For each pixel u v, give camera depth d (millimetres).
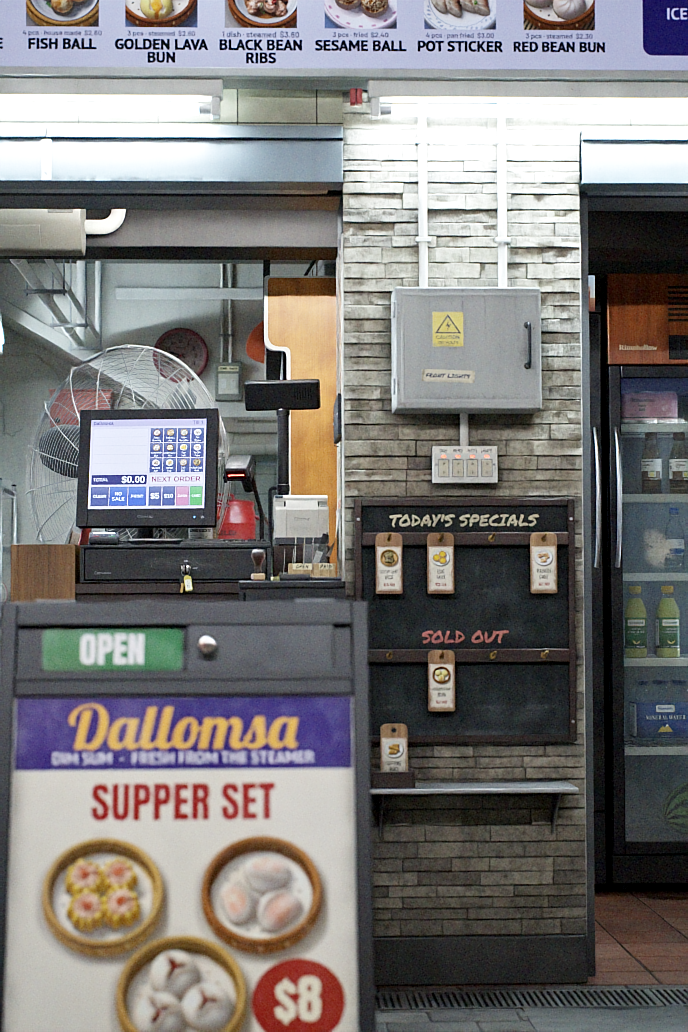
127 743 2922
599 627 6309
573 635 4850
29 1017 2804
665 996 4675
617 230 5983
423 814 4844
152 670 2957
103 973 2825
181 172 4860
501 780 4858
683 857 6298
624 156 4905
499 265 4886
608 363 6354
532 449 4893
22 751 2913
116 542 5165
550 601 4860
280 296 6263
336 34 4794
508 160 4925
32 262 9169
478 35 4808
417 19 4804
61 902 2852
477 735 4831
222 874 2872
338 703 2951
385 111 4826
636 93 4838
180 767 2914
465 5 4810
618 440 6305
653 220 5988
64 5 4772
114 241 5921
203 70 4774
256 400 5672
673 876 6295
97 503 5397
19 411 10008
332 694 2949
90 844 2877
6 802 2882
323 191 5005
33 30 4766
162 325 9204
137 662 2959
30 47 4764
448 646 4845
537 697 4848
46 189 4967
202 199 5079
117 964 2829
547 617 4858
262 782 2912
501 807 4860
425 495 4881
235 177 4864
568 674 4853
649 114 4854
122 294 9177
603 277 6428
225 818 2895
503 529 4863
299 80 4835
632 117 4959
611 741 6312
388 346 4897
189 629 2967
